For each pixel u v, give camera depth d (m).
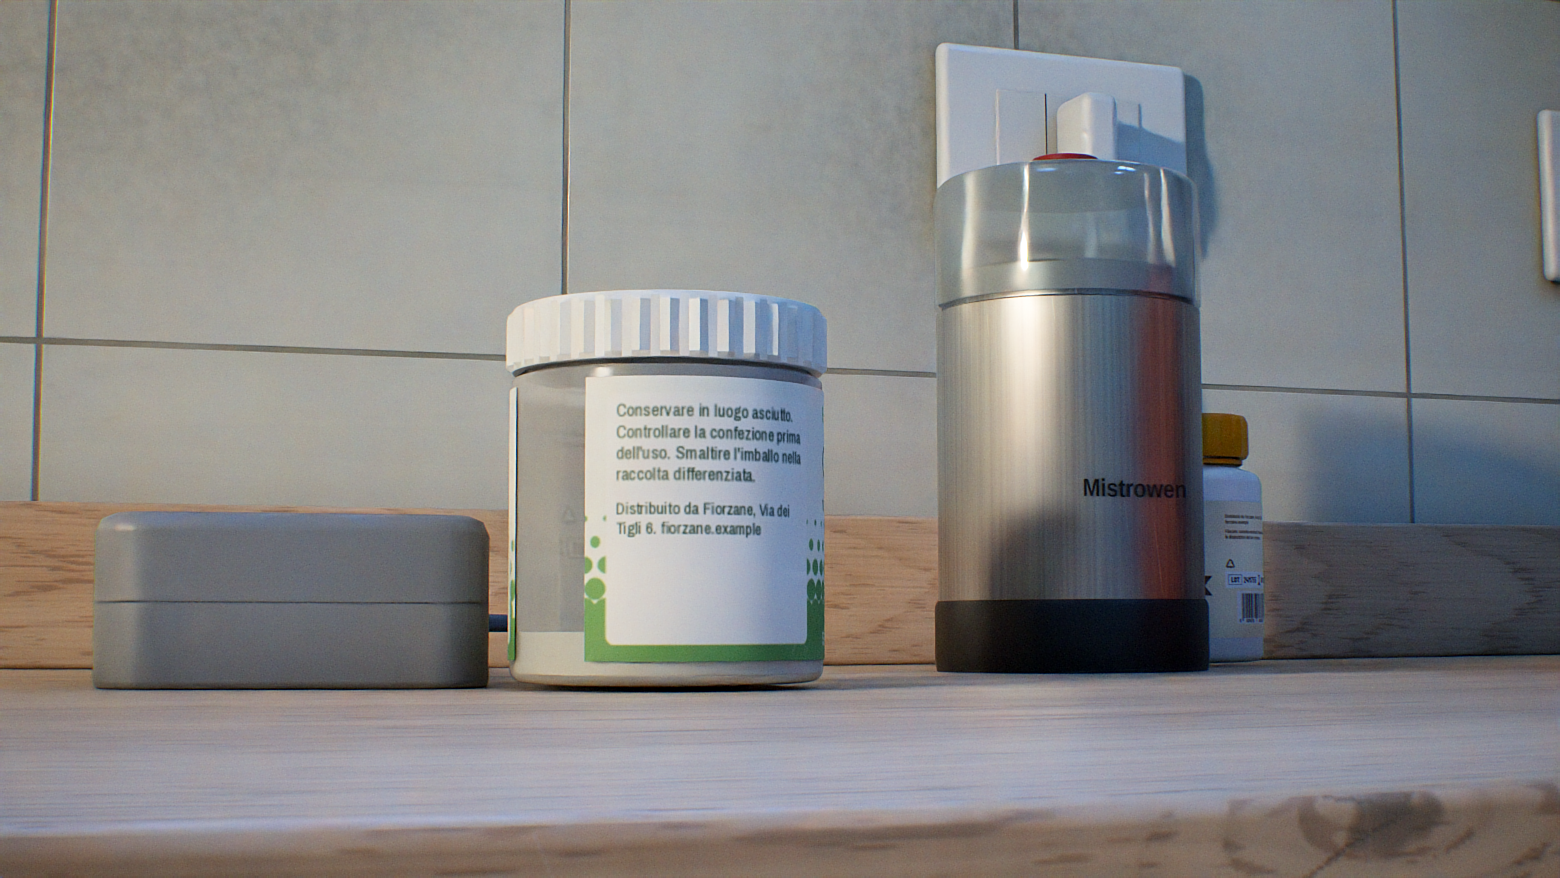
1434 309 1.004
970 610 0.718
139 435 0.798
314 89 0.831
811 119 0.902
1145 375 0.713
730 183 0.887
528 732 0.323
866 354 0.902
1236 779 0.219
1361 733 0.307
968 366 0.727
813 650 0.540
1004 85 0.924
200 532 0.530
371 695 0.493
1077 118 0.907
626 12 0.877
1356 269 0.990
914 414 0.907
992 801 0.197
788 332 0.537
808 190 0.899
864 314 0.903
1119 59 0.955
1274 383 0.970
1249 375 0.965
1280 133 0.982
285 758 0.257
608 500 0.519
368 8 0.841
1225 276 0.965
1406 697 0.450
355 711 0.400
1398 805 0.210
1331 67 0.995
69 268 0.794
